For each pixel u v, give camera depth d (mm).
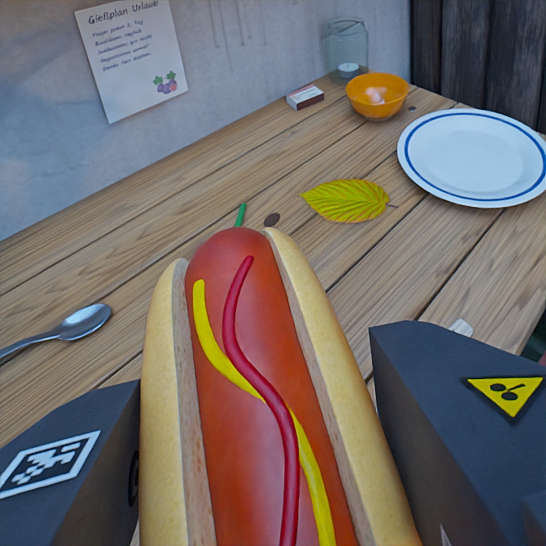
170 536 74
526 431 66
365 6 878
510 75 842
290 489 78
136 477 89
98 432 78
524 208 509
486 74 901
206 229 502
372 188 542
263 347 97
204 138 663
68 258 473
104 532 73
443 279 431
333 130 668
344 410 89
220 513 81
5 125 478
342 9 830
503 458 61
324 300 111
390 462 88
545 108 818
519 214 501
